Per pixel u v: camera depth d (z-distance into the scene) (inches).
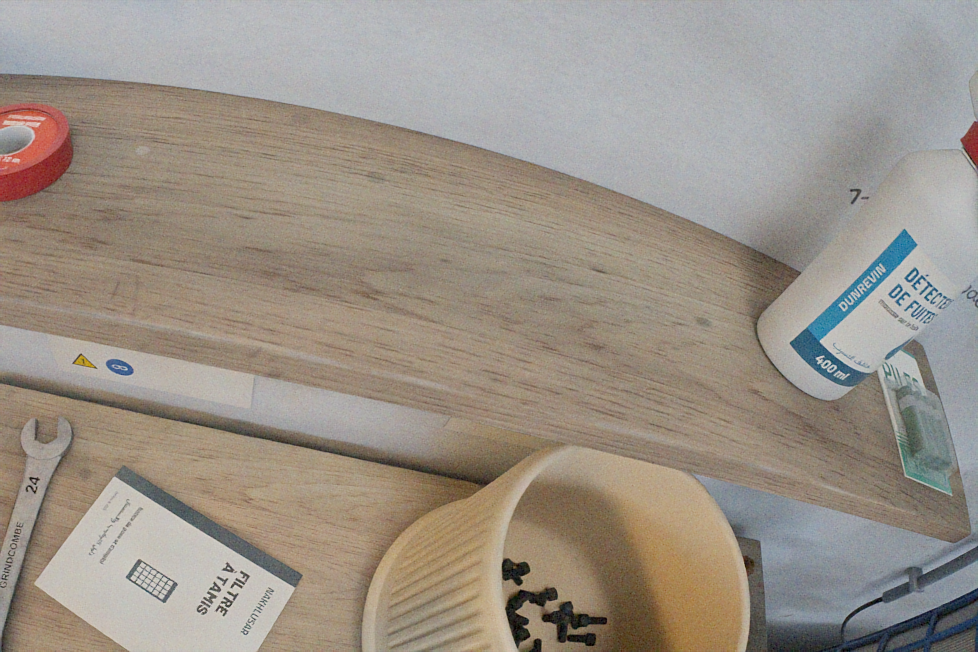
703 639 15.07
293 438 26.69
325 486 24.68
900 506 9.41
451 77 11.11
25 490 23.00
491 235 11.11
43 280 9.64
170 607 21.78
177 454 24.71
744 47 8.25
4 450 24.03
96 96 12.10
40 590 21.67
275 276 10.07
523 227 11.34
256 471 24.70
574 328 10.27
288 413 24.84
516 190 11.87
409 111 12.09
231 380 23.29
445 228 11.04
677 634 16.65
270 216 10.72
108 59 12.01
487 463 25.41
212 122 11.89
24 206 10.39
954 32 4.52
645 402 9.71
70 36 11.51
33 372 25.76
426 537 19.74
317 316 9.77
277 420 25.53
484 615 13.42
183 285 9.82
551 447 15.37
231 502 24.01
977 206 5.02
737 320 11.05
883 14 5.70
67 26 11.27
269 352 9.47
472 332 9.95
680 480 15.53
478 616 13.60
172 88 12.40
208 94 12.37
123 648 21.07
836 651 14.96
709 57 8.80
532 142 12.01
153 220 10.44
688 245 11.94
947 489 9.82
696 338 10.60
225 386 23.77
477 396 9.44
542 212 11.64
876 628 40.21
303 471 24.89
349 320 9.80
